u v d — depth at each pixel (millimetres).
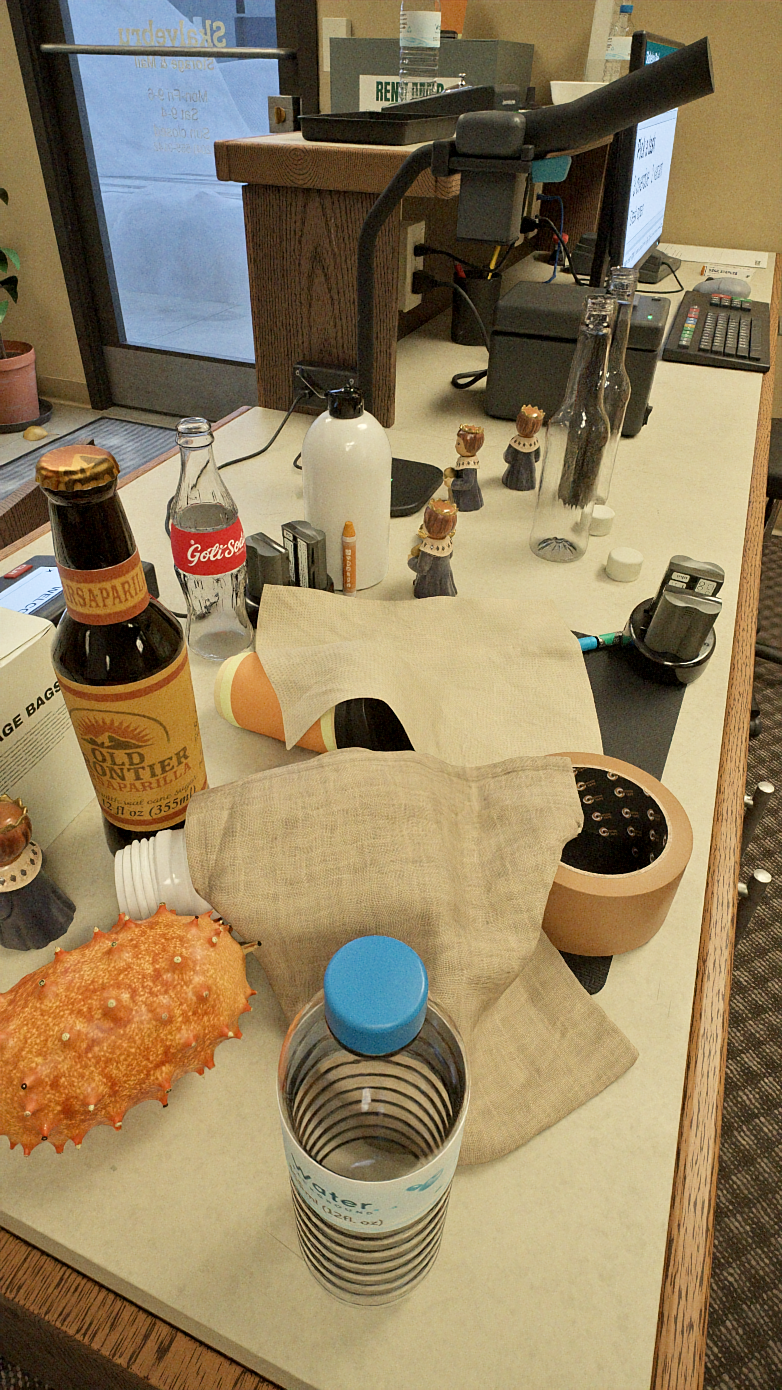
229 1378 296
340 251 884
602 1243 304
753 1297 915
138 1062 300
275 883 353
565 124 588
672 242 2122
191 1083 348
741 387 1146
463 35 2039
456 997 335
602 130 585
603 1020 366
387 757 407
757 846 1451
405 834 370
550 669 584
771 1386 853
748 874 1400
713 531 782
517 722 541
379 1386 270
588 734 532
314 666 474
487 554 735
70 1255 307
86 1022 295
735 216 2038
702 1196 317
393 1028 187
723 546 757
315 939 349
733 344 1251
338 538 644
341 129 847
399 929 348
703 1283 295
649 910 383
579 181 1868
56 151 2649
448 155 613
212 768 504
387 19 2082
